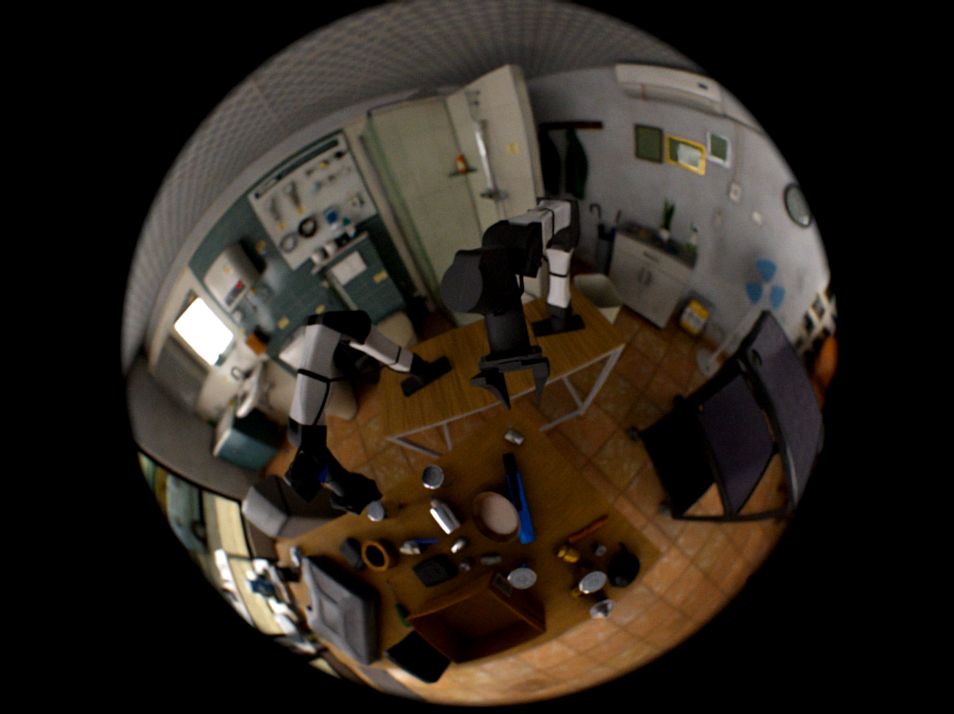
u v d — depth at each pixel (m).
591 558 0.279
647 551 0.227
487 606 0.237
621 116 0.643
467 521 0.420
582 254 2.202
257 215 0.674
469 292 0.204
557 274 0.498
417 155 1.164
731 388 0.475
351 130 0.726
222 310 0.767
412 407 0.660
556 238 0.411
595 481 0.991
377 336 0.452
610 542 0.291
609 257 1.697
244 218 0.599
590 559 0.278
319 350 0.298
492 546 0.364
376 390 1.807
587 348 0.646
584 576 0.202
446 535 0.400
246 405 0.958
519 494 0.415
